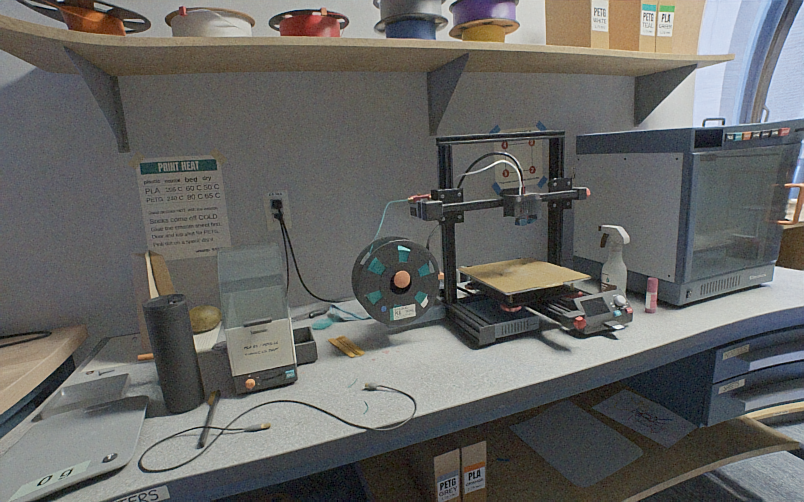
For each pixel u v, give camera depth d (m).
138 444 0.676
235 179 1.189
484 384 0.798
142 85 1.067
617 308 0.988
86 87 1.027
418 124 1.342
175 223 1.156
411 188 1.375
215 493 0.670
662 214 1.084
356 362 0.918
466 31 1.169
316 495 1.226
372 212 1.344
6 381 0.829
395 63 1.169
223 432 0.702
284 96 1.192
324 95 1.229
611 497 1.138
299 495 1.223
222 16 0.895
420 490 1.208
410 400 0.762
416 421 0.717
